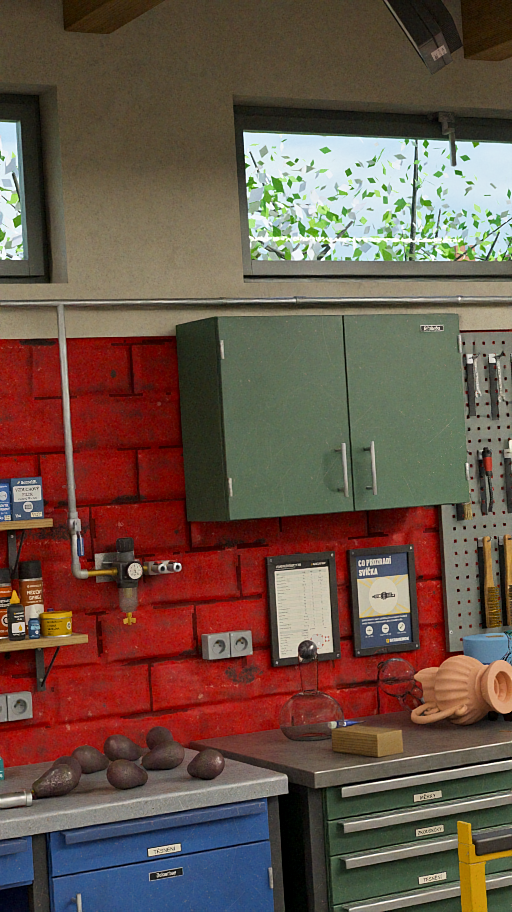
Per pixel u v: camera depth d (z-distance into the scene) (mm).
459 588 5418
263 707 5111
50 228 4948
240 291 5111
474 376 5469
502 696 4918
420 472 5075
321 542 5230
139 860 4173
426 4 3399
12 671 4753
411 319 5077
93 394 4899
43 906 4076
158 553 4981
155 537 4963
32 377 4811
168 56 5023
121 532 4915
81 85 4892
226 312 5087
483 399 5483
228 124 5109
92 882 4113
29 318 4798
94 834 4084
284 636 5136
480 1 5419
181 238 5025
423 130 5539
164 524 4977
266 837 4337
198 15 5073
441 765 4536
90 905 4108
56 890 4069
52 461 4825
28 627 4587
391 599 5315
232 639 5019
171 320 5003
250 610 5102
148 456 4963
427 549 5402
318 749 4698
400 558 5335
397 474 5038
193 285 5039
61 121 4861
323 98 5265
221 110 5099
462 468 5146
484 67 5551
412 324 5078
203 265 5056
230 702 5070
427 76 5446
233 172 5112
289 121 5308
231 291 5097
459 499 5137
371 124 5448
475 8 5443
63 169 4859
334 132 5383
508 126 5751
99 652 4888
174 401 5007
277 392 4859
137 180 4965
